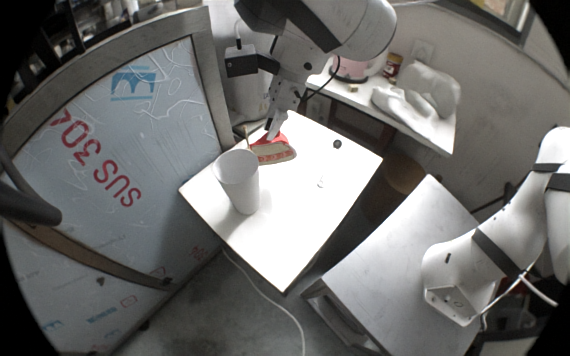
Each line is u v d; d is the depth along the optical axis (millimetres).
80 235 282
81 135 223
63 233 237
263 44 448
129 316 528
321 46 171
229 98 572
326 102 1266
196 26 297
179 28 273
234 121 626
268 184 517
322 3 125
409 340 254
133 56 238
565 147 82
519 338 278
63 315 233
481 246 203
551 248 76
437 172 1008
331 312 751
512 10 273
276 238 429
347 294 324
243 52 247
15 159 107
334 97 696
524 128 483
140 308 575
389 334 268
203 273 967
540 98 350
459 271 245
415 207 439
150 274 559
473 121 687
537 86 338
